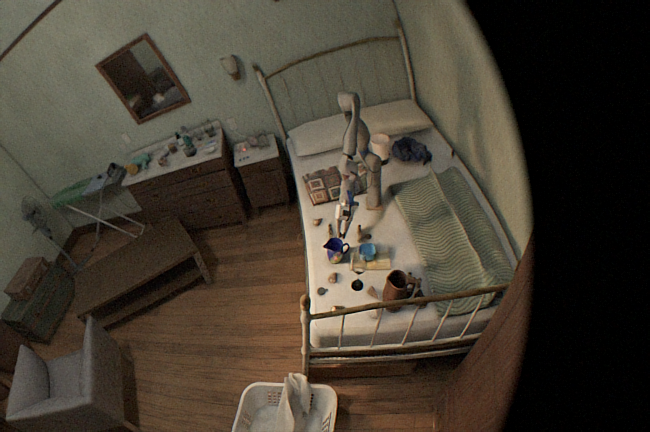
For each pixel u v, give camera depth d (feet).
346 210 2.737
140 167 8.992
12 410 6.157
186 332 7.063
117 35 6.707
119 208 12.291
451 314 1.034
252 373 4.959
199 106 7.126
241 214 7.331
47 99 9.768
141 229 11.744
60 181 12.864
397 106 2.571
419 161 2.129
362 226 3.033
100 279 8.961
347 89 3.814
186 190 7.942
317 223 3.850
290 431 3.111
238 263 7.161
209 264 7.978
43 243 13.661
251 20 4.361
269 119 6.044
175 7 5.227
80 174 11.939
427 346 1.444
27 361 7.270
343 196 2.726
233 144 7.357
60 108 9.829
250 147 6.600
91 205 13.055
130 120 8.823
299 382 3.397
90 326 6.476
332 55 3.539
